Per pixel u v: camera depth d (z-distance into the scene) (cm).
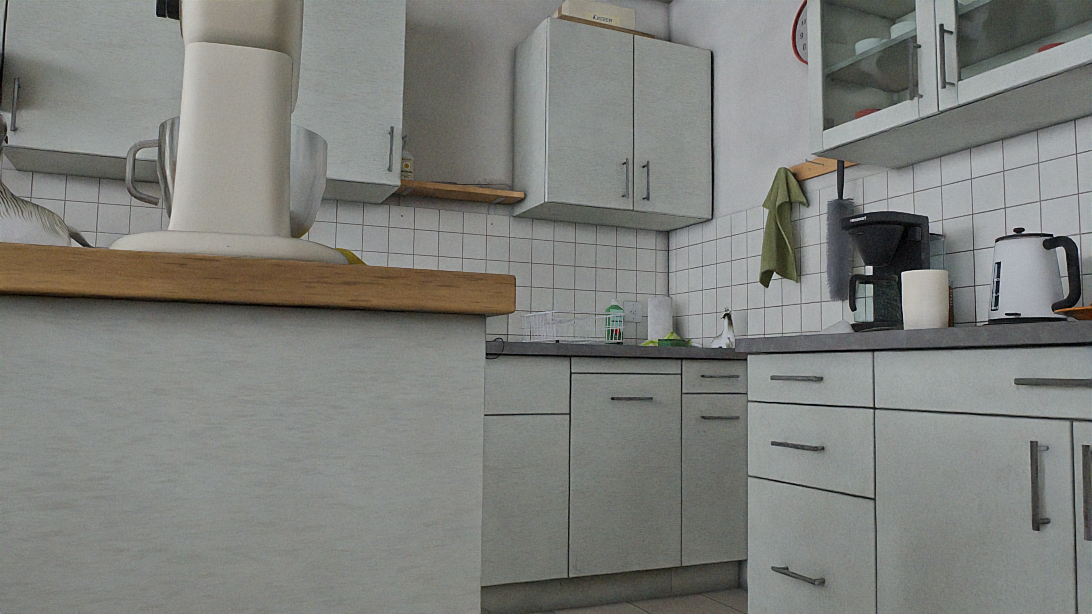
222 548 71.7
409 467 79.0
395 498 78.3
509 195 320.6
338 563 75.7
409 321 80.0
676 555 292.4
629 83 324.5
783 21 302.8
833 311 272.1
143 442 69.7
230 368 73.0
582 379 281.7
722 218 331.3
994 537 152.0
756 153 314.3
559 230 345.6
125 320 69.7
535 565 270.0
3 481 65.2
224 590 71.5
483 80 336.7
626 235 358.9
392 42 285.5
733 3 331.8
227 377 72.8
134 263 67.4
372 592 76.8
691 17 359.8
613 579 288.7
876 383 180.2
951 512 160.9
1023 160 211.2
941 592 162.0
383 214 315.0
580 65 315.9
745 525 305.6
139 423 69.6
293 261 72.9
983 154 222.3
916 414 169.9
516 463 269.7
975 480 156.3
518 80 337.7
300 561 74.3
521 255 337.6
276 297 71.9
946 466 162.5
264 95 81.9
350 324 77.6
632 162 322.6
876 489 178.8
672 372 296.8
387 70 284.1
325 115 274.3
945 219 232.9
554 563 272.9
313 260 81.9
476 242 329.9
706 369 303.0
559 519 274.7
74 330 68.1
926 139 218.7
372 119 280.8
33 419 66.4
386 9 285.4
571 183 310.8
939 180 235.3
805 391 200.8
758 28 316.3
